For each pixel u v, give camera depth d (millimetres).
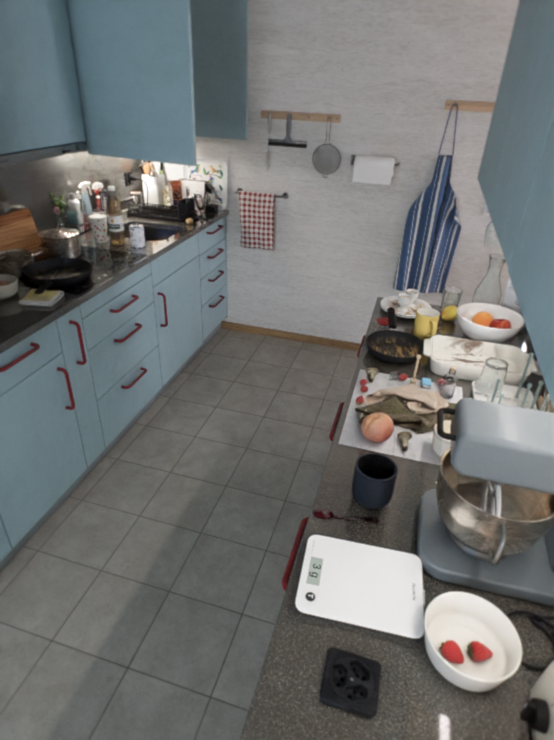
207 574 1974
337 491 1120
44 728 1495
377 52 2714
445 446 1185
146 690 1597
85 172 2834
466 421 841
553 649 823
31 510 1987
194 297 3156
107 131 2267
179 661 1679
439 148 2853
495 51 2564
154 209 3137
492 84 2635
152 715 1535
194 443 2667
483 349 1678
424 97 2753
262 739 697
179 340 3054
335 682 765
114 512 2233
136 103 2145
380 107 2838
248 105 3038
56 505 2225
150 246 2627
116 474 2442
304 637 826
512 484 830
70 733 1486
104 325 2248
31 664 1654
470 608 843
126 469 2475
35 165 2465
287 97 2953
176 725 1514
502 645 804
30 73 1938
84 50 2128
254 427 2806
